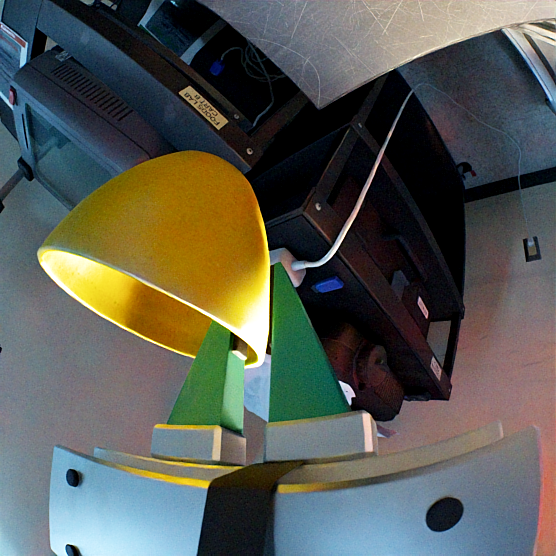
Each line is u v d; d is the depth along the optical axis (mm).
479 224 975
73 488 53
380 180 519
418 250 609
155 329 155
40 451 568
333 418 62
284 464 56
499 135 822
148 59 277
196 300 74
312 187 348
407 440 696
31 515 438
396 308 435
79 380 718
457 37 172
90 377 742
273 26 262
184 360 948
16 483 458
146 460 72
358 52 254
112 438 741
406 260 634
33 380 618
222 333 96
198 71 733
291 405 70
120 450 747
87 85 328
